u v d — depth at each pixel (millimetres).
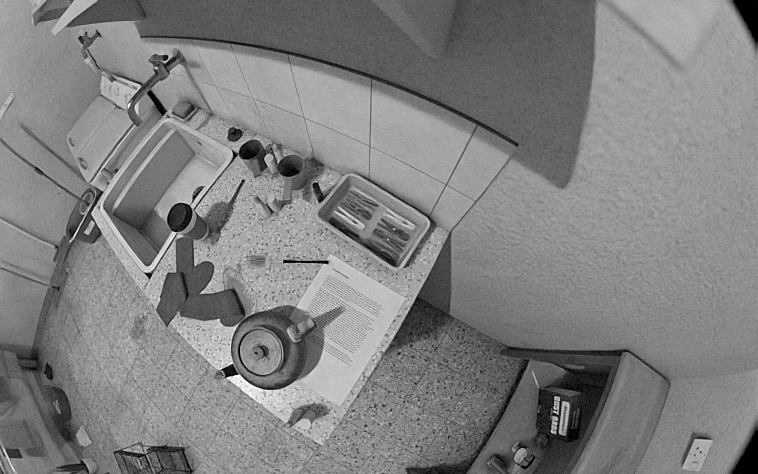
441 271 825
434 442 1088
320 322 498
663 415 340
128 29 440
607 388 460
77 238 1270
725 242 107
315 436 420
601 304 421
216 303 505
